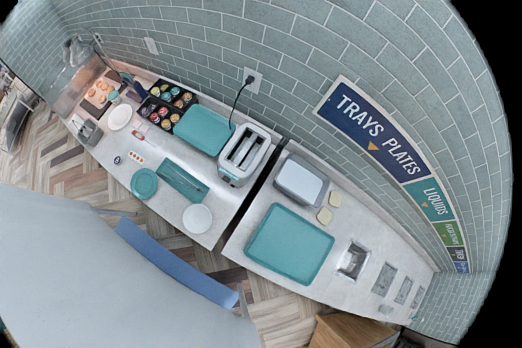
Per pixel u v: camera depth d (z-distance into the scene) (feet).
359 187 2.679
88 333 0.668
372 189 2.444
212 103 2.954
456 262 1.291
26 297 0.362
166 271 4.397
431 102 0.708
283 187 2.496
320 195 2.593
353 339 2.707
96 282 1.395
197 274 4.431
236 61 1.901
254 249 2.585
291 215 2.719
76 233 1.831
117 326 1.002
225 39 1.624
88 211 2.773
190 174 2.850
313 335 4.366
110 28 2.027
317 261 2.560
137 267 2.400
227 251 2.672
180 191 2.796
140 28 1.885
